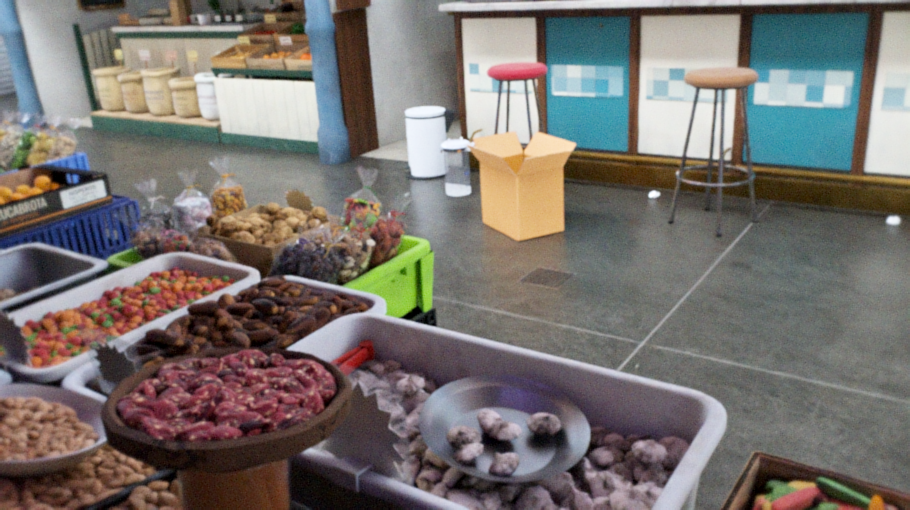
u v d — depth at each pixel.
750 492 0.736
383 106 6.110
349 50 5.659
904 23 3.703
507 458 0.761
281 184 5.280
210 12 7.081
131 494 0.655
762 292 3.200
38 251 1.463
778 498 0.697
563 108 4.849
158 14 7.507
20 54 7.776
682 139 4.489
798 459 2.170
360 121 5.873
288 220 1.699
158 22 7.352
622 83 4.577
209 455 0.491
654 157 4.638
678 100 4.425
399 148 6.066
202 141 6.800
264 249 1.590
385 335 1.015
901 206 3.950
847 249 3.573
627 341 2.878
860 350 2.709
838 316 2.959
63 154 2.331
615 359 2.759
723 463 2.174
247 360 0.623
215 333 1.060
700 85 3.676
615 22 4.486
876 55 3.800
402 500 0.682
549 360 0.885
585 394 0.866
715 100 3.909
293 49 6.247
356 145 5.876
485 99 5.146
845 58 3.889
